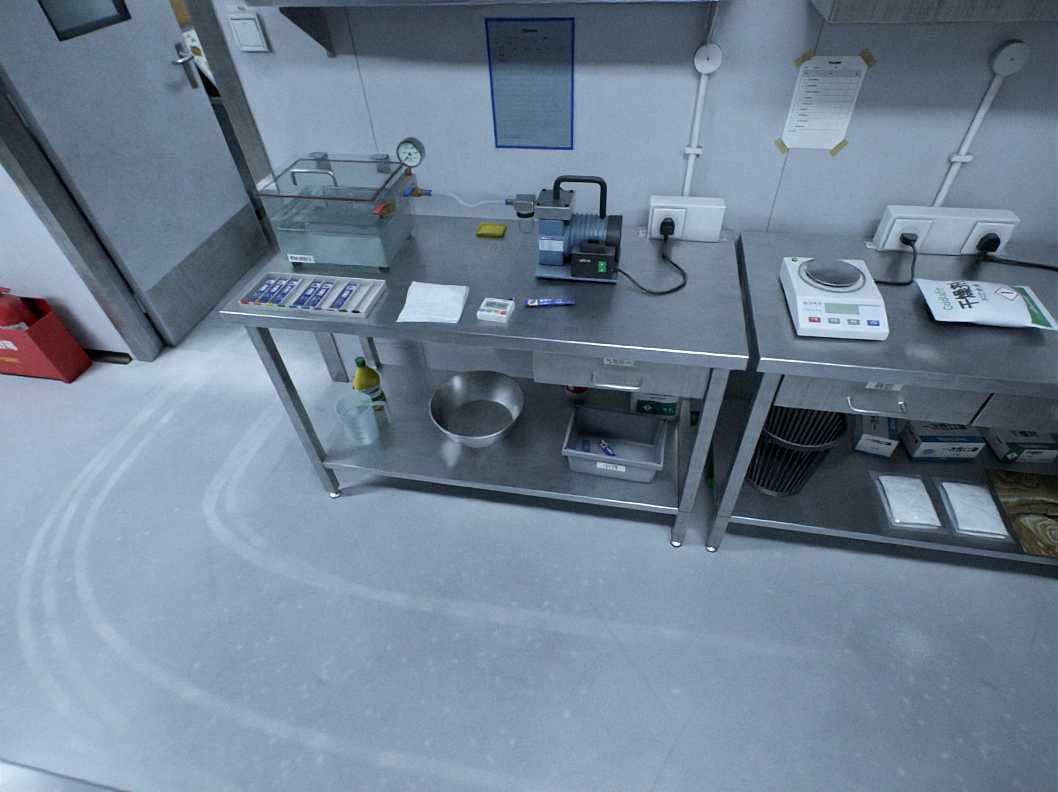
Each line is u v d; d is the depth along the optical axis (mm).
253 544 1866
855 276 1274
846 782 1326
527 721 1449
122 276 2726
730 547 1783
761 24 1292
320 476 1903
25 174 1984
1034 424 1212
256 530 1905
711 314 1312
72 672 1588
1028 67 1254
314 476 2064
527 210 1391
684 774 1352
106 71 2206
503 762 1385
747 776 1343
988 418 1224
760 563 1739
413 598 1705
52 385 2504
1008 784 1310
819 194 1526
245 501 1995
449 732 1438
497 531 1862
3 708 1526
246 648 1616
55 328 2415
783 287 1360
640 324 1295
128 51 2295
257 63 1570
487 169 1656
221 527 1920
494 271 1489
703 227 1524
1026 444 1703
